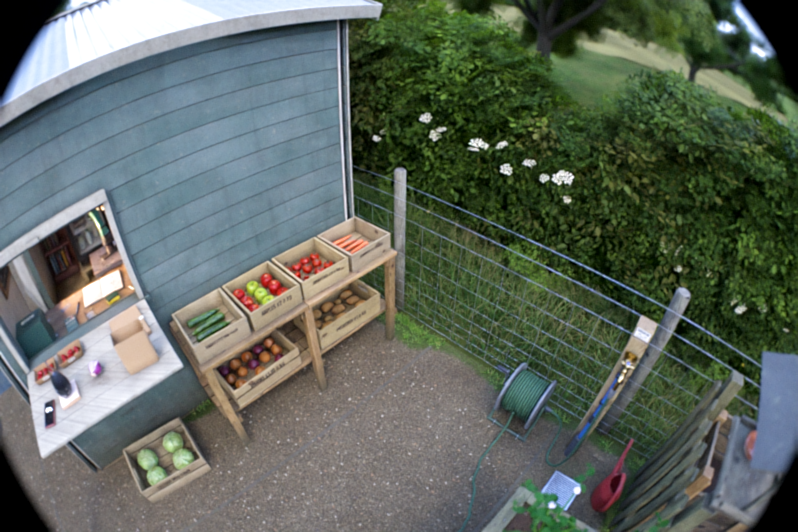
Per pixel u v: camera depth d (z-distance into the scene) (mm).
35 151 1007
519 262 3228
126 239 1573
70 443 1575
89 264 3339
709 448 1252
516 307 3186
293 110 2004
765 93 10308
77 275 3445
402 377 2652
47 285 2792
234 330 1805
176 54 1351
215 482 1933
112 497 1667
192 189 1763
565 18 7421
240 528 1719
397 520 1844
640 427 2198
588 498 1863
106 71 1045
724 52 11571
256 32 1593
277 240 2339
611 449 2113
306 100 2035
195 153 1689
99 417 1150
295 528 1768
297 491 1957
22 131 908
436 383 2613
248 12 1425
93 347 1432
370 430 2317
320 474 2059
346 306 2746
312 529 1773
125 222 1535
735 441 781
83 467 1769
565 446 2166
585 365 2607
